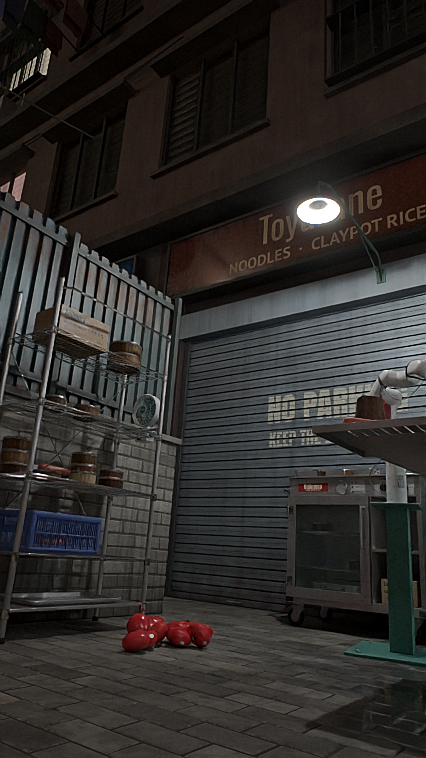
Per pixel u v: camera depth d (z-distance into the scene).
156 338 3.762
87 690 1.468
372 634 3.015
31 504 2.655
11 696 1.367
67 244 3.185
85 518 2.446
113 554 3.043
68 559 2.791
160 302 3.824
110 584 2.997
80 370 3.163
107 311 3.406
